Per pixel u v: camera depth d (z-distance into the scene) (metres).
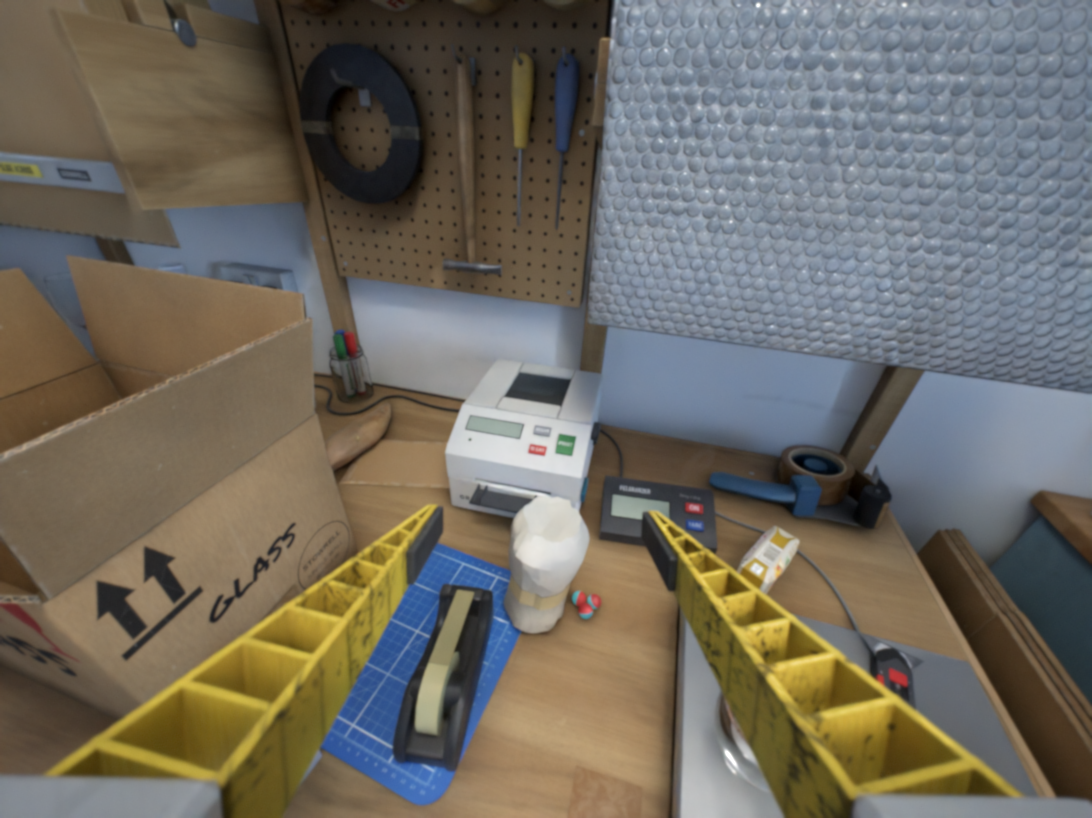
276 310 0.412
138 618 0.314
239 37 0.591
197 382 0.293
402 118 0.617
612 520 0.607
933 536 0.766
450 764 0.367
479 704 0.425
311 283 0.883
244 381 0.333
